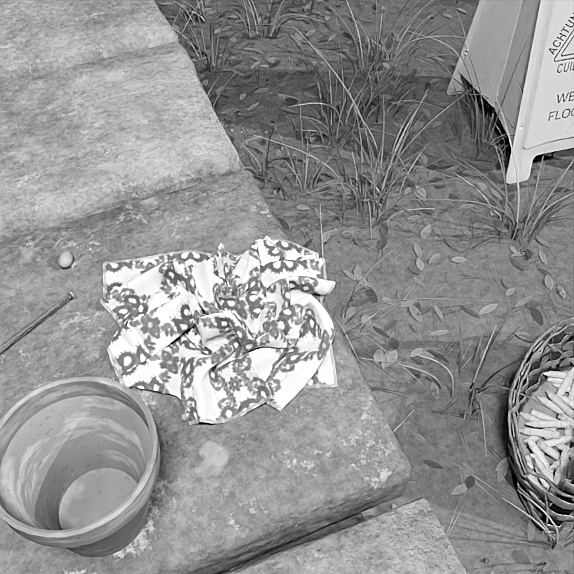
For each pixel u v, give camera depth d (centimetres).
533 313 165.9
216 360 71.4
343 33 237.6
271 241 82.8
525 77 172.5
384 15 229.2
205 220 87.0
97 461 65.8
